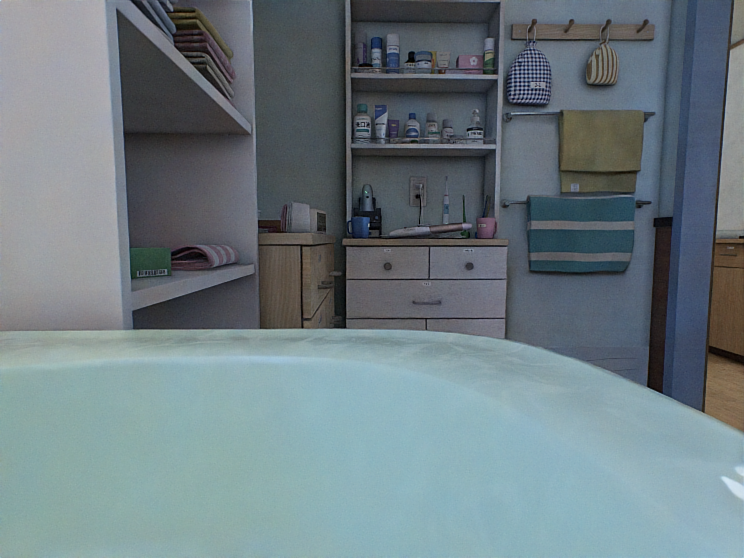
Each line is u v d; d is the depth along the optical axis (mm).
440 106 2101
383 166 2117
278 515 312
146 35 487
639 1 2087
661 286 2137
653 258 2193
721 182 4187
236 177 944
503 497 218
